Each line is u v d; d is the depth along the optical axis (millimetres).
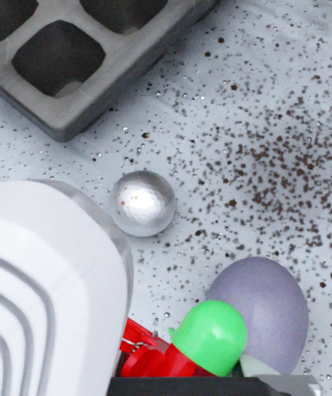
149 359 249
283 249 446
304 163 469
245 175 468
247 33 519
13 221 79
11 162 485
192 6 456
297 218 454
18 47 452
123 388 150
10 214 79
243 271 386
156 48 452
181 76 507
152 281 442
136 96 502
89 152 485
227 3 531
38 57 470
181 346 245
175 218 460
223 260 445
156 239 454
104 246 83
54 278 79
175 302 436
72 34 467
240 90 498
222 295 382
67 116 426
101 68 439
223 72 506
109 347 83
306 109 488
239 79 502
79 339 80
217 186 467
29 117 443
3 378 81
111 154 483
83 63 487
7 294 79
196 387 150
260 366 243
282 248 446
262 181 465
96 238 83
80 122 435
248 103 493
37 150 488
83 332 80
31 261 79
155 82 506
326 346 419
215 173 472
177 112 494
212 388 150
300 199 460
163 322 431
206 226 456
